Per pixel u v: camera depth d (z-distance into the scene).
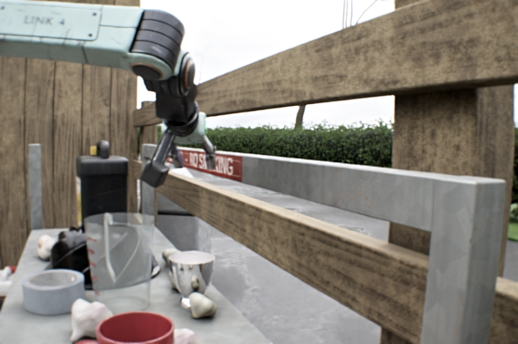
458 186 0.262
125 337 0.449
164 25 0.371
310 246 0.608
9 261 2.065
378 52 0.466
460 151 0.410
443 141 0.431
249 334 0.618
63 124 2.144
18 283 0.769
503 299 0.321
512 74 0.313
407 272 0.429
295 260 0.649
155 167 0.471
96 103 2.207
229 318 0.676
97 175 1.042
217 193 0.978
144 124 1.903
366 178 0.355
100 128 2.227
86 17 0.360
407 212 0.310
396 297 0.444
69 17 0.357
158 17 0.371
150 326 0.454
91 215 1.044
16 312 0.634
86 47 0.357
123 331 0.447
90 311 0.563
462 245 0.259
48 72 2.086
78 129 2.179
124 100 2.271
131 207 2.331
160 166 0.479
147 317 0.454
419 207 0.299
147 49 0.362
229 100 0.899
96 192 1.046
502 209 0.265
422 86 0.408
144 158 1.380
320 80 0.578
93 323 0.560
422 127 0.458
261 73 0.751
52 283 0.724
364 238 0.528
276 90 0.699
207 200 1.048
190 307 0.672
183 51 0.429
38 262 0.917
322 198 0.417
